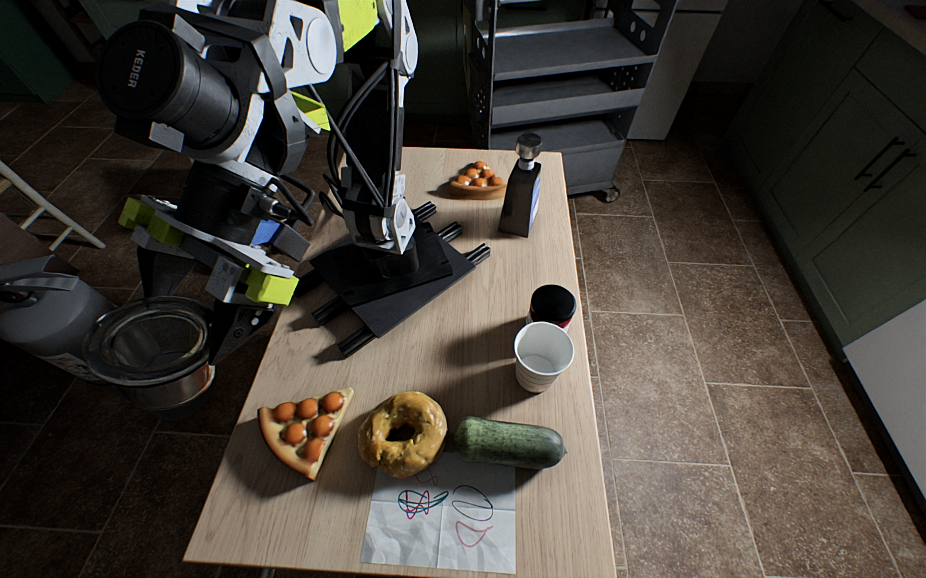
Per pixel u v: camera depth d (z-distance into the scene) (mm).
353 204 509
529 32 1619
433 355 594
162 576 1148
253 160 288
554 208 784
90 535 1206
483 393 560
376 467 502
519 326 625
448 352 597
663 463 1334
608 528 464
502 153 888
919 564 1173
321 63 303
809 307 1708
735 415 1431
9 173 1498
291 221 369
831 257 1558
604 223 2002
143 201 324
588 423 536
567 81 1799
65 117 2543
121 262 1838
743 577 1152
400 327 623
